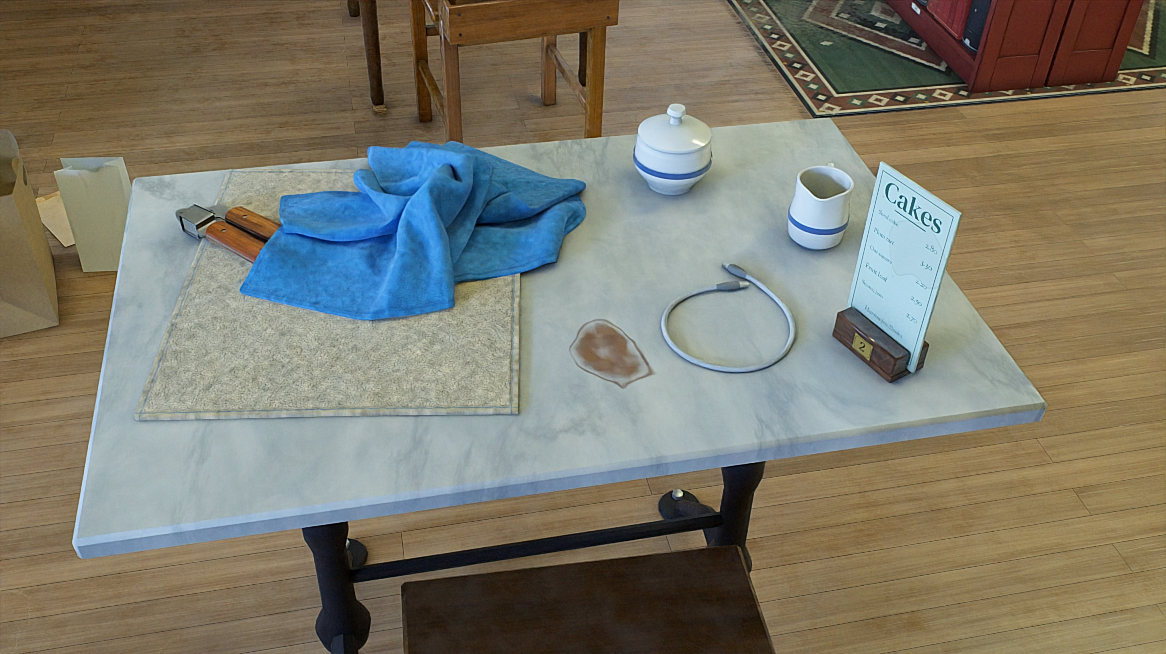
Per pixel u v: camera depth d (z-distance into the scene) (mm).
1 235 2122
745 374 1162
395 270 1218
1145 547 1920
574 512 1944
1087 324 2382
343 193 1383
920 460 2063
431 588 1258
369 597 1796
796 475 2025
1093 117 3077
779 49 3332
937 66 3275
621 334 1205
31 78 3078
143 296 1232
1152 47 3413
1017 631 1781
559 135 2923
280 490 1023
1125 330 2370
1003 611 1810
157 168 2748
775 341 1204
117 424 1081
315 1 3510
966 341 1213
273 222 1310
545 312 1231
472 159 1322
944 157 2892
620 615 1238
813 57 3298
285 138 2873
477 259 1288
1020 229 2649
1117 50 3164
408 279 1218
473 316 1215
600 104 2644
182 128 2897
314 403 1105
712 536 1728
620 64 3240
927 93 3146
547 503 1958
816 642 1755
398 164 1399
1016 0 2993
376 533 1896
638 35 3389
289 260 1260
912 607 1811
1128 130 3027
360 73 3153
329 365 1148
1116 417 2165
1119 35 3132
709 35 3402
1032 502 1991
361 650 1721
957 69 3236
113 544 982
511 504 1954
